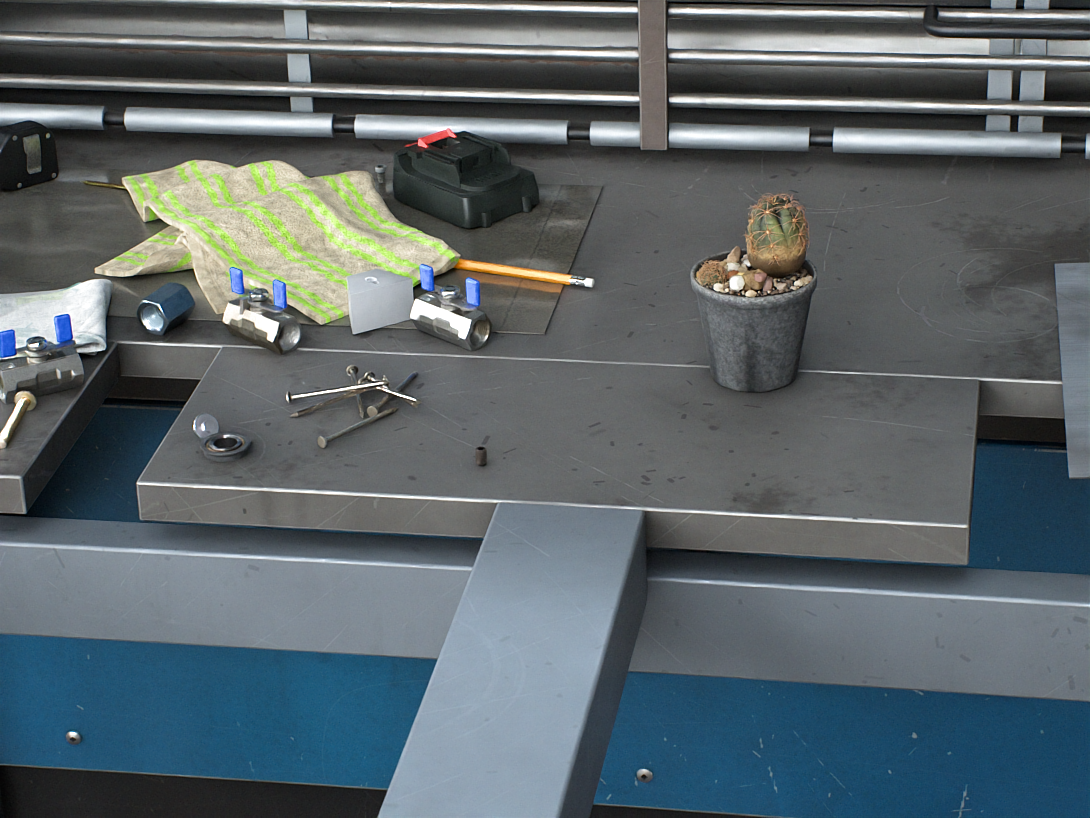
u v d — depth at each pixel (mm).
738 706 2714
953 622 1898
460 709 1681
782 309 2010
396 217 2362
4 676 2845
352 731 2803
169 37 2478
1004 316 2148
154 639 2015
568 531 1871
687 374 2077
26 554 2002
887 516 1874
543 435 1997
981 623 1895
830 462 1946
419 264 2239
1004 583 1902
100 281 2218
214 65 2596
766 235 2018
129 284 2256
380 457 1976
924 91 2494
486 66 2550
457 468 1957
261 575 1977
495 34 2542
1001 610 1888
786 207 2019
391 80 2577
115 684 2827
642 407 2031
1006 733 2675
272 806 2895
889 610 1903
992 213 2327
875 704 2687
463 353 2123
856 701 2689
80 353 2146
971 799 2713
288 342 2140
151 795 2915
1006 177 2395
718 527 1893
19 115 2525
